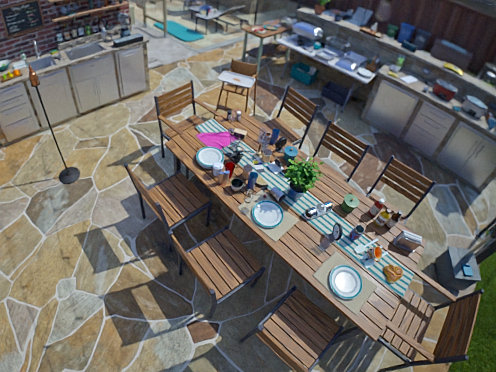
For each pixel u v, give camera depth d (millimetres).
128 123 4010
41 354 1559
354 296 1343
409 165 3170
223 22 7057
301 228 1820
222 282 1785
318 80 5087
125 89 4384
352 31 4172
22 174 3137
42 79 3430
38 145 3584
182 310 1960
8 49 3537
